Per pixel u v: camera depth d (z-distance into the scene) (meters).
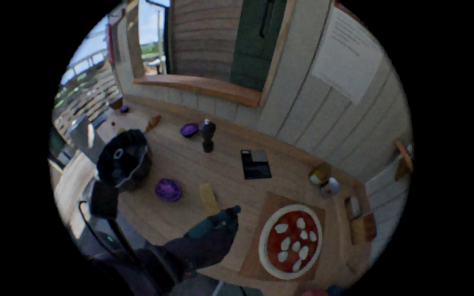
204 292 0.448
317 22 0.102
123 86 0.578
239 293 0.234
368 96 0.148
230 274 0.176
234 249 0.228
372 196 0.255
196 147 0.437
